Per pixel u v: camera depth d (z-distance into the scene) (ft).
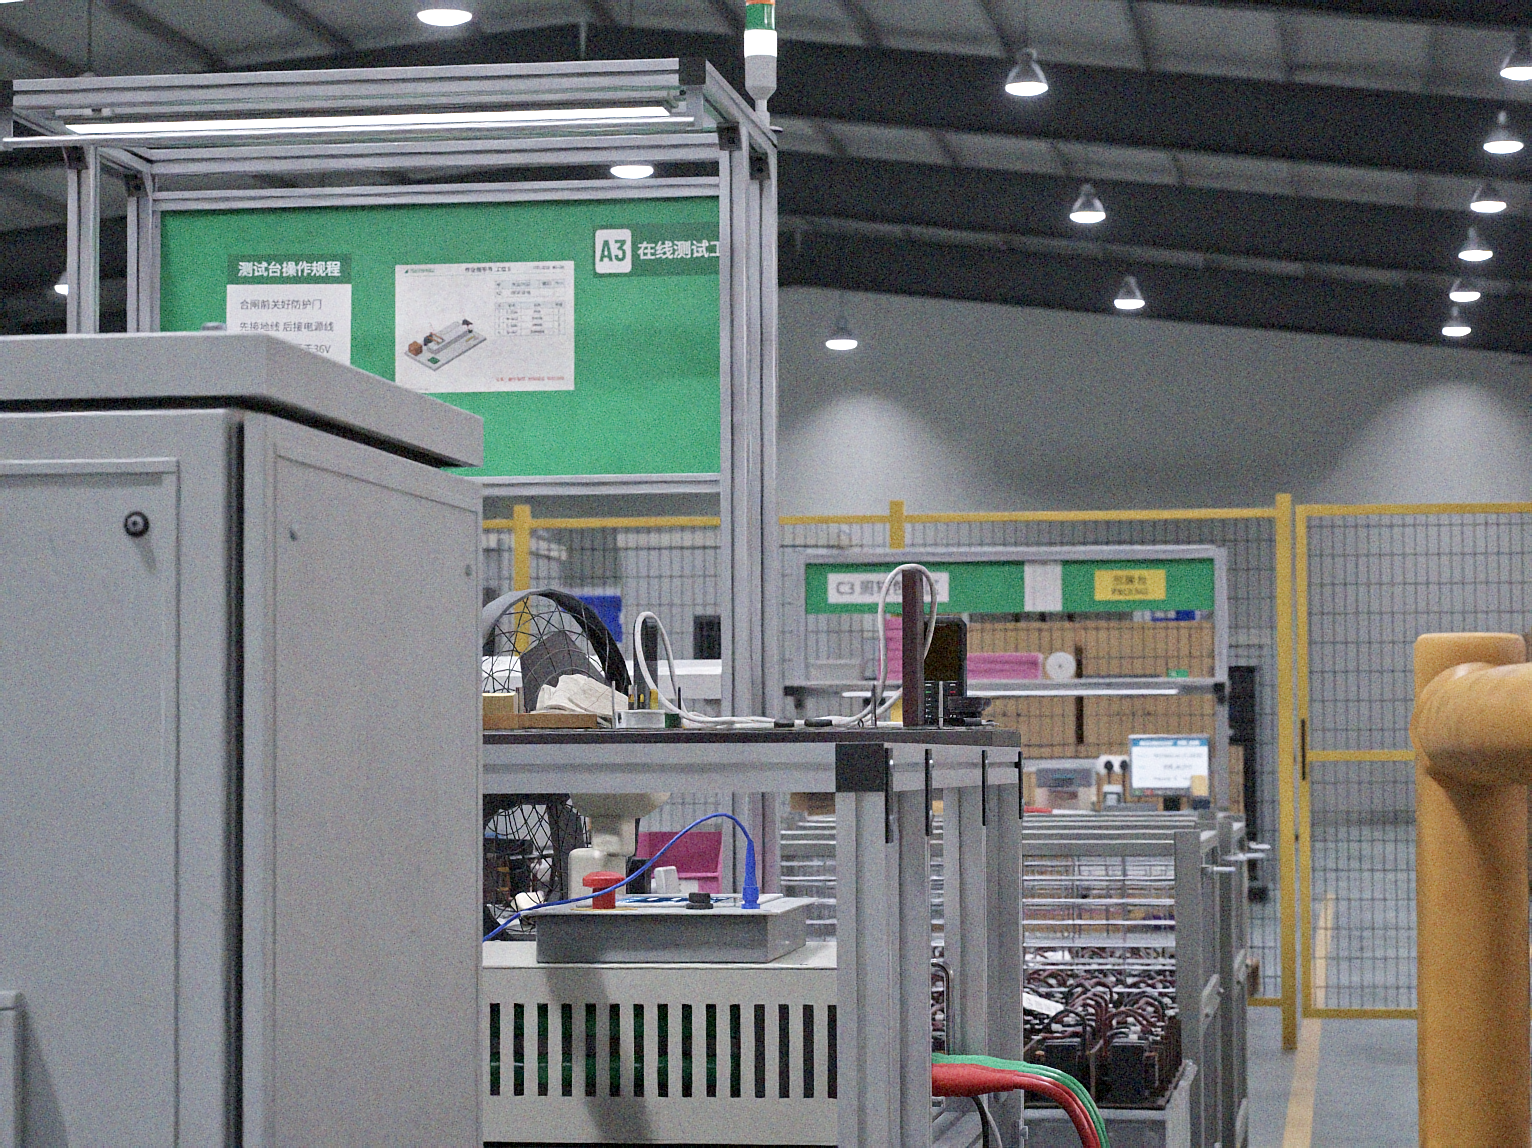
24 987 7.695
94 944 7.678
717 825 28.301
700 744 10.273
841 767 10.206
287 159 20.677
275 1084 7.674
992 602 43.536
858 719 13.547
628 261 20.383
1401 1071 39.695
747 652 19.152
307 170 20.659
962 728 13.334
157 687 7.685
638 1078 11.605
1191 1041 24.099
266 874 7.649
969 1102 12.861
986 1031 12.966
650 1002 11.467
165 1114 7.633
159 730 7.680
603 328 20.387
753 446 20.180
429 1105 8.973
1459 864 8.870
